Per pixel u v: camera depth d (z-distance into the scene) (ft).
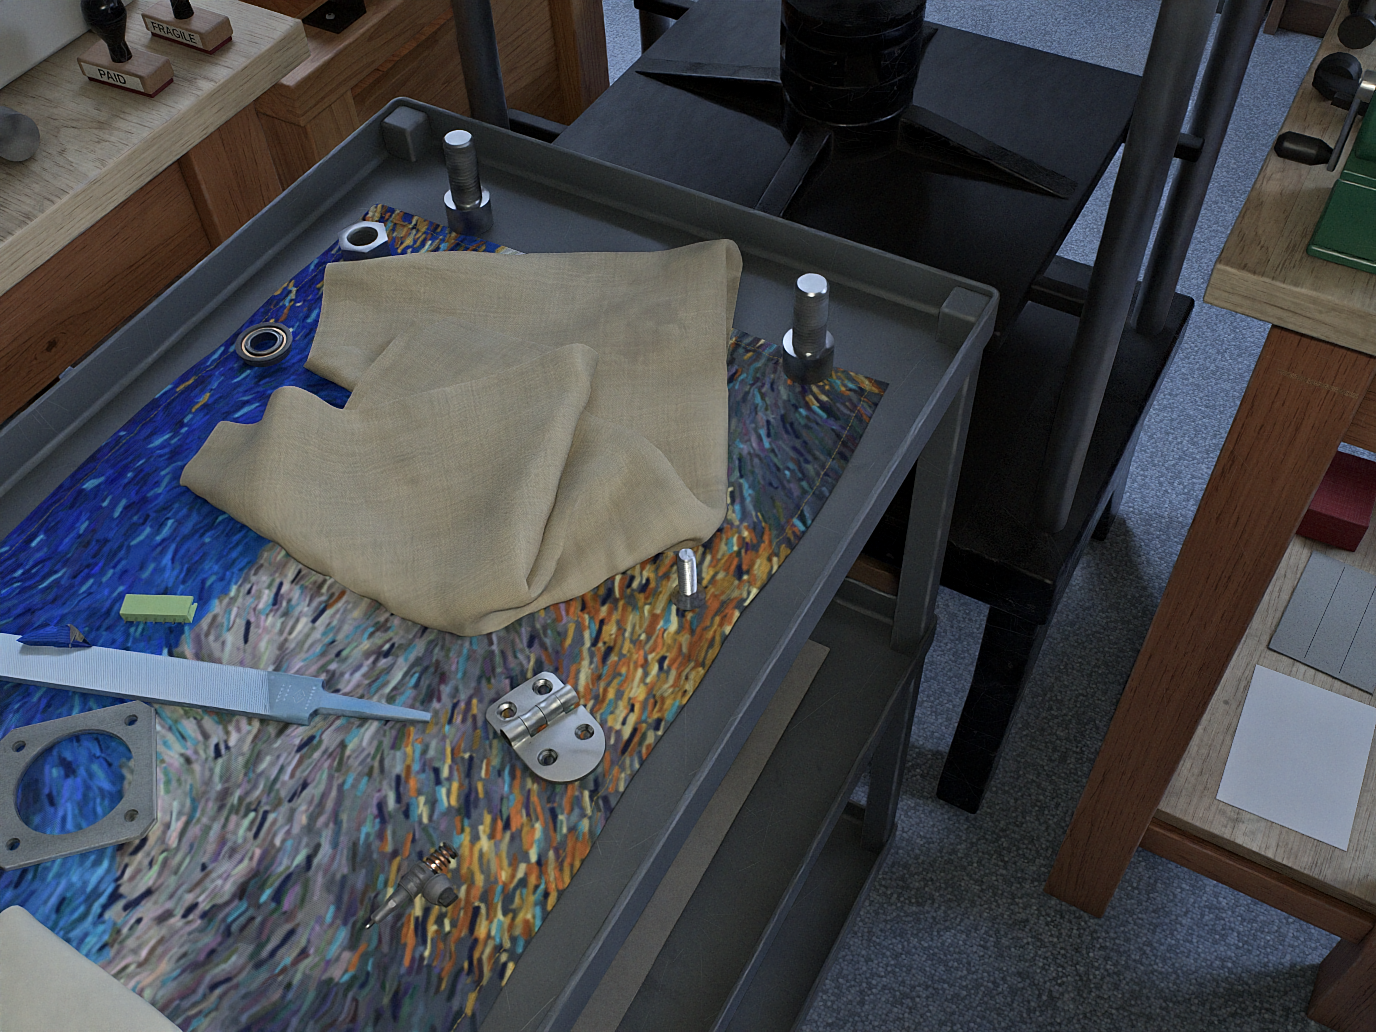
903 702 3.672
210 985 1.900
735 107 4.194
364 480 2.470
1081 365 3.590
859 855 4.396
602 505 2.364
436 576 2.298
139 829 2.042
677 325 2.663
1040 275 3.661
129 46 3.113
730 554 2.358
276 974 1.907
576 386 2.499
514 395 2.535
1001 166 3.890
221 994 1.892
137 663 2.230
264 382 2.670
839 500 2.432
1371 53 2.929
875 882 4.802
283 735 2.155
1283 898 4.169
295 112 3.701
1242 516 3.082
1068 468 3.883
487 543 2.267
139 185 2.917
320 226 2.982
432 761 2.116
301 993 1.889
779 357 2.667
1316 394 2.755
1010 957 4.614
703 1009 2.945
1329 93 2.762
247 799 2.085
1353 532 4.778
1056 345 4.632
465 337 2.686
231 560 2.386
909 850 4.875
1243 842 4.154
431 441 2.504
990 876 4.802
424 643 2.259
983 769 4.807
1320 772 4.292
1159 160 3.073
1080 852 4.444
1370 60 2.912
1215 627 3.380
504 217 2.981
